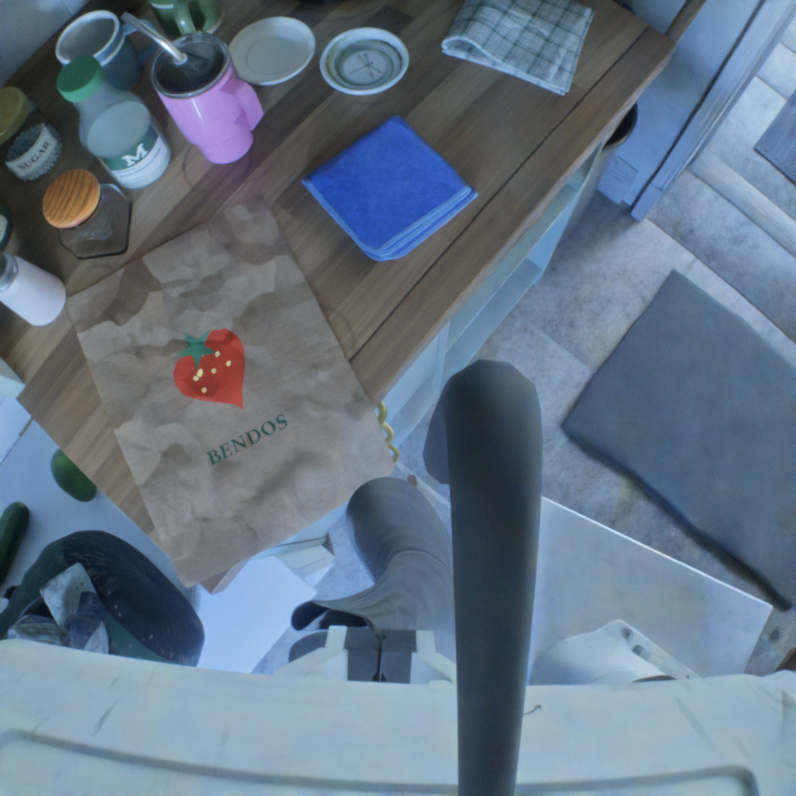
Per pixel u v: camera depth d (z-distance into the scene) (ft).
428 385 3.835
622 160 4.831
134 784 0.334
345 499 2.130
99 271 2.195
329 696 0.444
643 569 2.505
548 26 2.267
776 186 5.293
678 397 4.999
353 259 2.167
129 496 2.069
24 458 3.489
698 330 5.064
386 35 2.229
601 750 0.384
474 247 2.161
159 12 2.138
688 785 0.350
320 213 2.197
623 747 0.386
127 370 2.130
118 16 2.332
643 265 5.202
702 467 4.908
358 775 0.359
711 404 4.977
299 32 2.291
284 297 2.150
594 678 2.023
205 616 3.328
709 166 5.317
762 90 5.463
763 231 5.226
